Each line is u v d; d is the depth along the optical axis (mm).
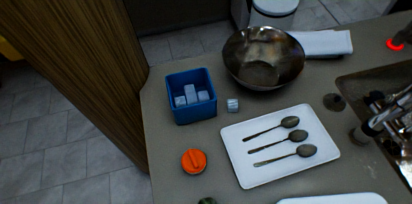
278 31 783
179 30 2279
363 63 833
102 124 869
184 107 646
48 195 1506
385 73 842
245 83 692
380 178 625
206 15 2204
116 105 777
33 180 1560
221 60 864
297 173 640
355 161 652
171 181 640
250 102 764
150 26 2147
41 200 1491
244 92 786
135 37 727
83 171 1580
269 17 1507
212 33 2241
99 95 710
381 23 937
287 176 636
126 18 652
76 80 636
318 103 753
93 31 551
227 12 2236
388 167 640
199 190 625
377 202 465
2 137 1735
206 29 2273
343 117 724
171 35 2246
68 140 1704
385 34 905
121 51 655
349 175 632
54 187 1531
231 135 699
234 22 2203
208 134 710
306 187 620
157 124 733
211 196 616
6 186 1545
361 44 881
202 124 728
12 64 1831
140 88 813
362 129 632
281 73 803
